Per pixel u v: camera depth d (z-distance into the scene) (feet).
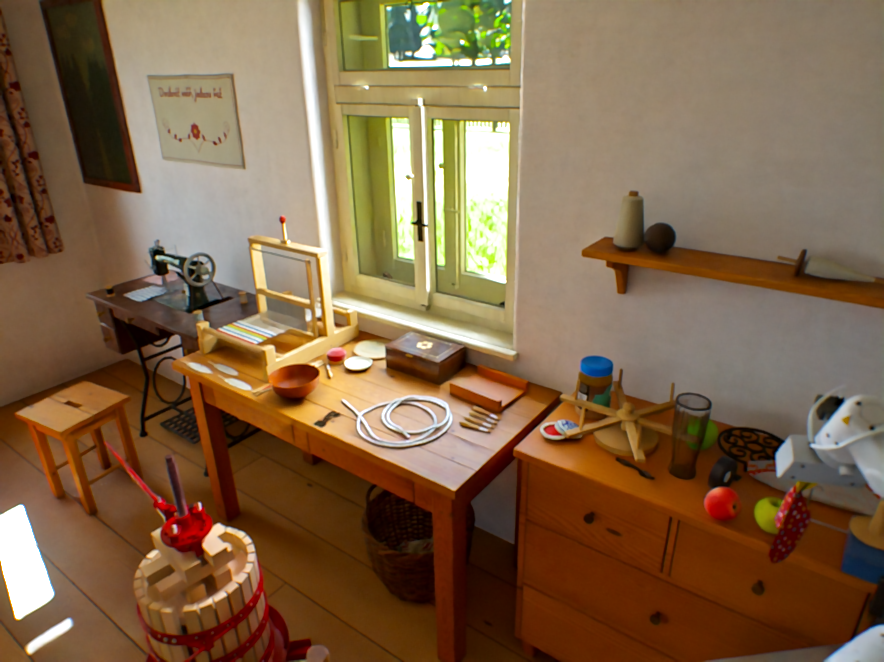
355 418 6.192
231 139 8.472
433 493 5.476
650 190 5.318
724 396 5.550
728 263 4.880
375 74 7.040
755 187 4.818
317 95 7.527
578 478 4.997
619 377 5.717
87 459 9.767
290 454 9.798
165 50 8.715
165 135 9.389
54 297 11.701
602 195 5.593
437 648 6.301
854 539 4.002
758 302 5.099
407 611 6.946
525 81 5.659
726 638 4.747
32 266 11.266
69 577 7.489
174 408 10.613
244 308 8.873
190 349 8.314
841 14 4.132
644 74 5.022
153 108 9.357
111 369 12.686
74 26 9.863
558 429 5.426
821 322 4.863
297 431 6.536
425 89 6.753
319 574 7.477
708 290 5.313
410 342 7.157
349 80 7.299
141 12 8.750
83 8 9.530
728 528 4.359
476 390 6.402
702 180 5.036
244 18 7.551
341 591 7.229
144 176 10.210
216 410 7.760
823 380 5.000
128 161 10.228
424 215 7.257
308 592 7.223
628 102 5.175
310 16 7.173
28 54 10.445
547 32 5.380
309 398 6.581
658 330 5.715
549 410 6.410
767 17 4.389
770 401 5.317
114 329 9.623
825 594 4.143
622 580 5.177
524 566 5.844
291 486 9.053
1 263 10.618
